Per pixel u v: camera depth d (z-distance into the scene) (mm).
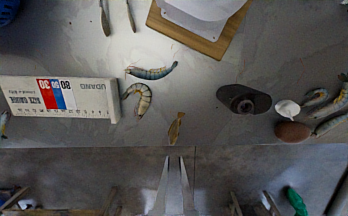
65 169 1560
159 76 300
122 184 1630
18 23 278
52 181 1638
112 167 1533
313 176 1516
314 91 308
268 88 316
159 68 305
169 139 355
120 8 265
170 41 284
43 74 316
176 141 377
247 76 307
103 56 298
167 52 292
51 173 1589
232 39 280
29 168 1567
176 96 328
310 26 269
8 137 384
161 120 353
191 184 1604
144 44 287
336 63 293
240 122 350
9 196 1607
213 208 1754
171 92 325
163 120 353
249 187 1601
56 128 370
